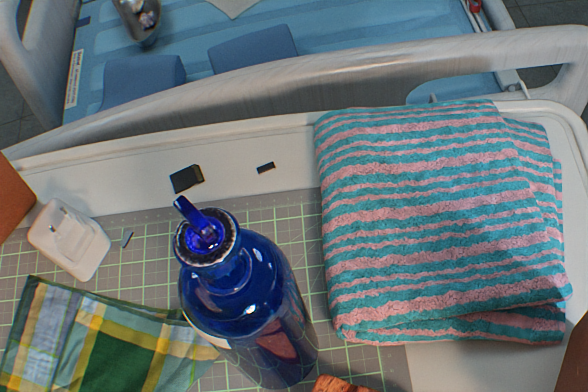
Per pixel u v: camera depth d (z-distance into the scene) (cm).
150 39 99.7
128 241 49.6
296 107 70.5
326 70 67.7
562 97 88.8
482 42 73.9
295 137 57.9
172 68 92.2
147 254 49.4
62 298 45.7
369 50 69.9
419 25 111.5
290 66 66.6
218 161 55.4
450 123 57.0
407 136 55.4
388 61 70.1
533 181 56.3
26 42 88.7
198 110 64.5
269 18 108.6
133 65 91.0
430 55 71.7
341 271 47.4
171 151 55.4
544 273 49.4
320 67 67.5
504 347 49.9
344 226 49.9
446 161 54.6
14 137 156.5
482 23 112.4
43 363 42.4
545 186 56.2
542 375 49.0
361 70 69.2
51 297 45.6
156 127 63.9
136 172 53.7
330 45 106.0
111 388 42.6
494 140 56.4
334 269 47.8
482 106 59.8
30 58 86.3
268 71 65.8
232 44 95.2
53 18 98.9
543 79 190.8
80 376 42.5
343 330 45.6
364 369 47.2
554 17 206.8
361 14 110.5
